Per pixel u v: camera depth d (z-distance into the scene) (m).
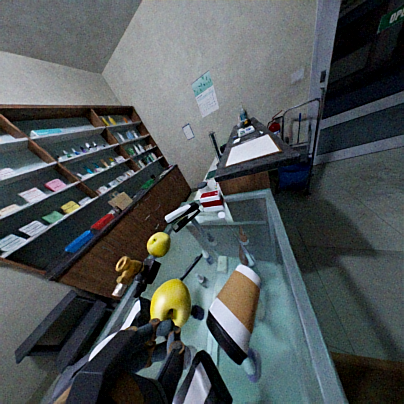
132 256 1.359
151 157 2.205
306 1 0.955
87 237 1.083
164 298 0.187
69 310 1.134
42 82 1.217
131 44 1.444
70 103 1.390
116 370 0.058
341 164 1.523
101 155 1.577
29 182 1.039
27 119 1.073
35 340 0.852
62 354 0.912
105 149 1.508
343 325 0.623
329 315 0.666
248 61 1.257
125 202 1.462
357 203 1.069
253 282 0.177
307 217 1.165
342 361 0.456
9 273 0.903
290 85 1.282
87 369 0.052
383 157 1.335
